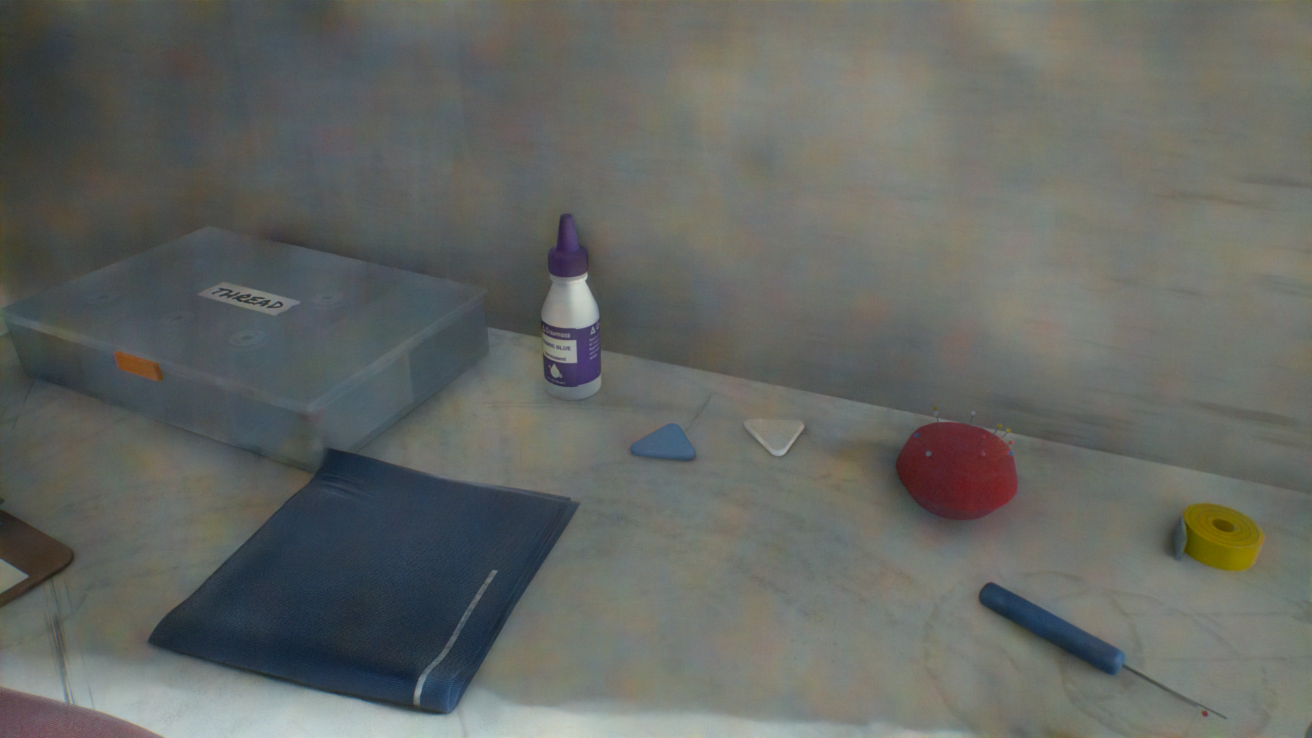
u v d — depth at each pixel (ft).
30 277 3.507
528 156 2.460
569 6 2.229
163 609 1.623
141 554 1.747
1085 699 1.469
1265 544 1.799
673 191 2.349
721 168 2.273
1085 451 2.068
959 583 1.696
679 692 1.474
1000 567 1.735
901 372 2.341
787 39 2.074
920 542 1.795
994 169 2.035
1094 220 2.006
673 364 2.422
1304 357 1.973
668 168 2.325
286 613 1.597
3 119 3.162
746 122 2.196
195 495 1.904
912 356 2.310
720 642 1.567
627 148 2.342
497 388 2.283
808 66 2.084
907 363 2.323
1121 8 1.811
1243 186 1.871
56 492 1.909
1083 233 2.027
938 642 1.571
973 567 1.734
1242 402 2.063
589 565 1.730
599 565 1.730
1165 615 1.631
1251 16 1.739
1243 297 1.965
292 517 1.823
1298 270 1.903
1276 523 1.855
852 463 2.021
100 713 1.427
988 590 1.631
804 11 2.034
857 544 1.788
